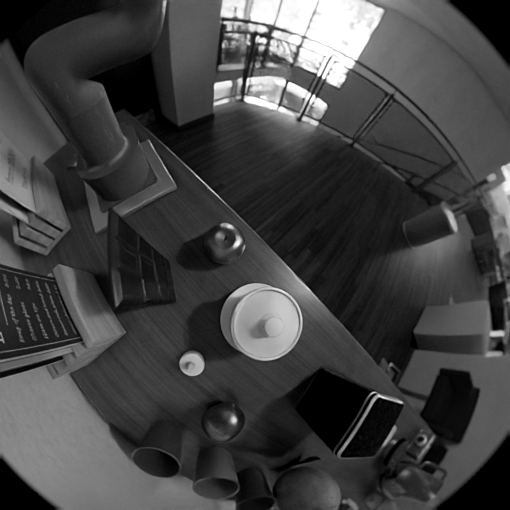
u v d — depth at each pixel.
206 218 0.295
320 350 0.260
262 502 0.121
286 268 0.295
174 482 0.116
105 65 0.085
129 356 0.203
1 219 0.151
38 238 0.175
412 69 1.307
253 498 0.126
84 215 0.251
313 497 0.076
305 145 1.775
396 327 1.291
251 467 0.164
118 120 0.340
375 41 1.348
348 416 0.132
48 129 0.633
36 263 0.198
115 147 0.188
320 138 1.907
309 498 0.077
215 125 1.618
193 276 0.263
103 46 0.061
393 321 1.304
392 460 0.144
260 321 0.184
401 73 1.556
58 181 0.255
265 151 1.601
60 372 0.107
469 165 1.570
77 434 0.086
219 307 0.256
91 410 0.146
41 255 0.206
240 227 0.302
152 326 0.227
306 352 0.256
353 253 1.426
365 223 1.578
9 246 0.163
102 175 0.192
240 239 0.233
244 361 0.236
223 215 0.303
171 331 0.231
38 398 0.076
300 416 0.215
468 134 1.229
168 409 0.187
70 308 0.138
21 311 0.070
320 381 0.222
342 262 1.372
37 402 0.070
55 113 0.085
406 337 1.280
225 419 0.161
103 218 0.246
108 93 0.839
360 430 0.108
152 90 1.131
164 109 1.371
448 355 0.762
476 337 0.557
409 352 1.211
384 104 1.237
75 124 0.113
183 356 0.208
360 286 1.339
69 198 0.252
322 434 0.137
